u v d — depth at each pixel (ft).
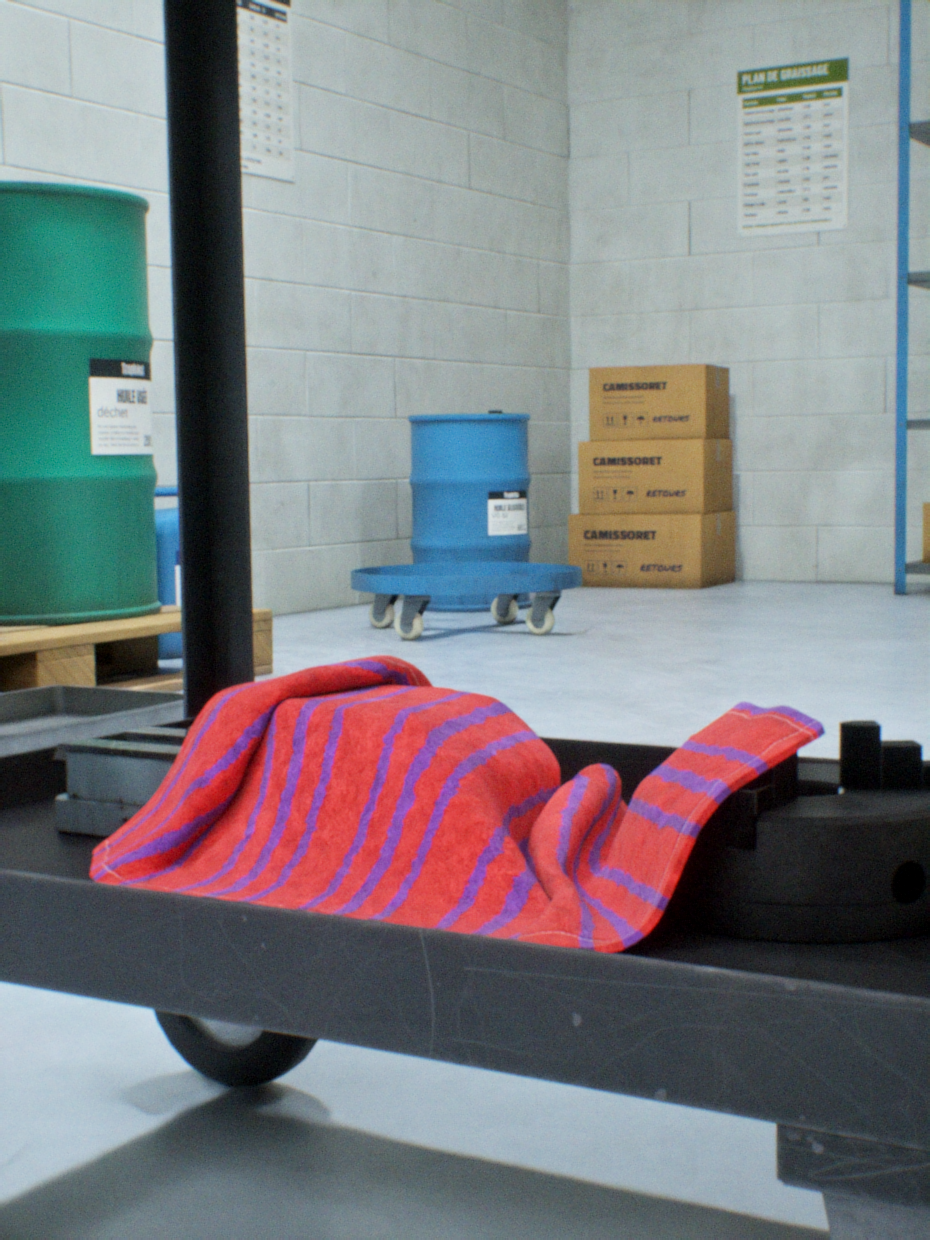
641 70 22.664
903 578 19.799
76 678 11.607
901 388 19.638
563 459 23.413
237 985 2.731
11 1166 4.099
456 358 21.095
